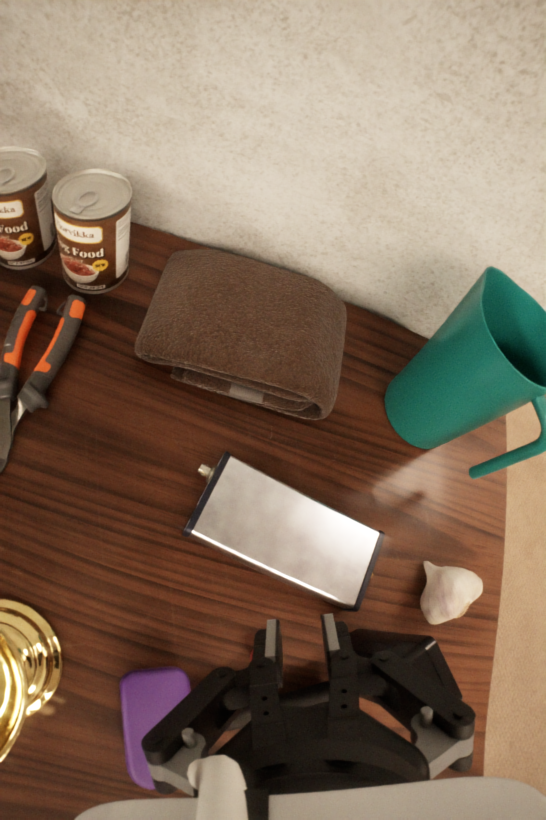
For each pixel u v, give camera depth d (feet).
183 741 0.456
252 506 1.175
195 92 1.102
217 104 1.129
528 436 4.973
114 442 1.225
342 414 1.491
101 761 0.867
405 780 0.354
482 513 1.504
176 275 1.412
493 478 1.585
